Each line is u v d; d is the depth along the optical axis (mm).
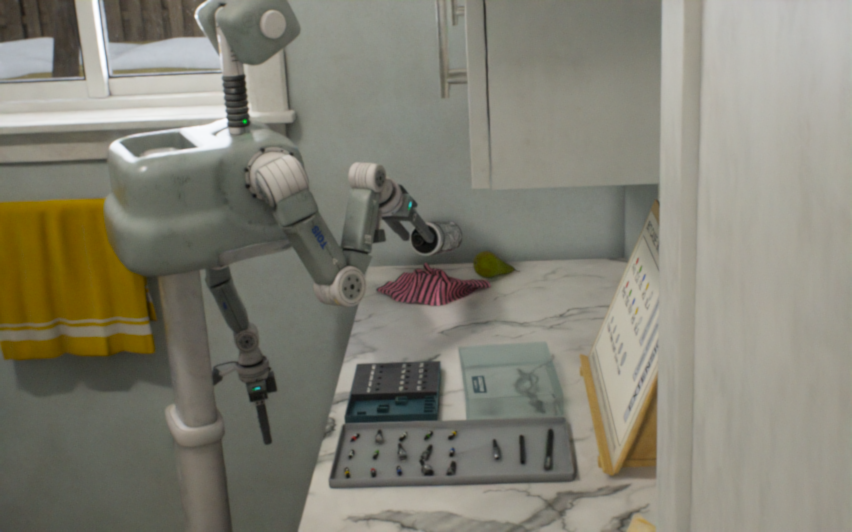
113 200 2124
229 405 2948
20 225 2724
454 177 2749
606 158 1240
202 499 2237
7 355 2835
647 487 1759
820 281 444
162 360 2913
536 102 1222
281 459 2993
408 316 2465
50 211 2712
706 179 723
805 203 465
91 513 3055
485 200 2765
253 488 3022
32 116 2773
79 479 3024
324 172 2752
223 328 2882
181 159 1994
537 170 1245
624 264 2715
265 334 2885
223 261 2052
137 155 2162
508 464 1837
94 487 3030
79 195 2782
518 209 2770
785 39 494
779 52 506
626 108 1222
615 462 1786
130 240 1993
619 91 1217
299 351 2898
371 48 2658
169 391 2939
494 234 2791
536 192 2756
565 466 1823
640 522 1507
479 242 2798
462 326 2399
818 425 453
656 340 1790
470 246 2802
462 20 2634
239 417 2958
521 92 1219
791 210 490
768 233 539
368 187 2119
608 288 2570
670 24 792
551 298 2528
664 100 837
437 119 2706
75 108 2819
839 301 417
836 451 427
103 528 3068
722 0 648
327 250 2048
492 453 1873
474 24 1200
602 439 1873
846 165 404
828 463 439
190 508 2255
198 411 2195
